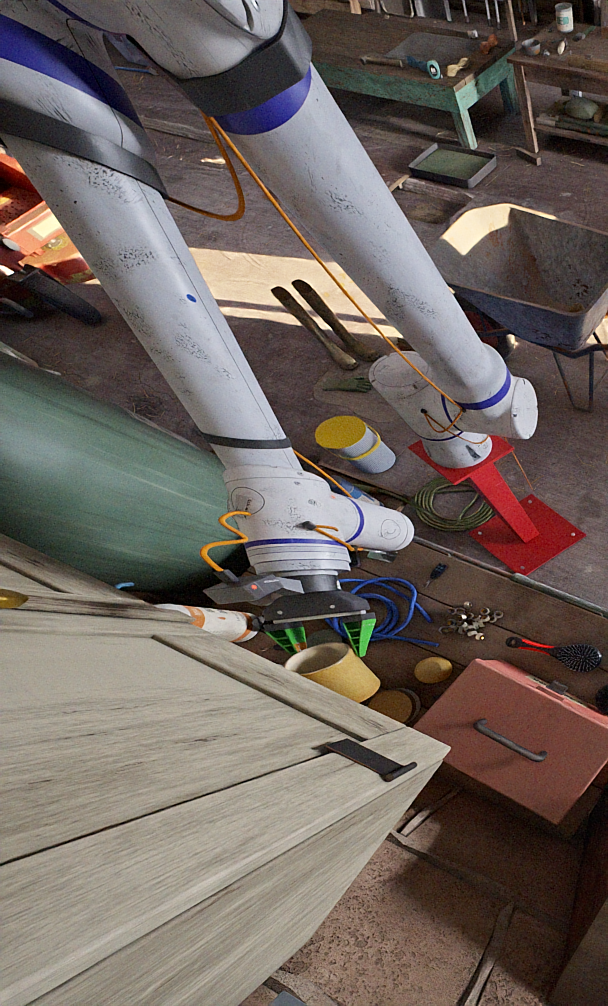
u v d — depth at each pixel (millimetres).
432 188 2555
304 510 413
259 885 188
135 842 155
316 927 328
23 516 570
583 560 1738
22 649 259
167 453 721
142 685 274
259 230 2477
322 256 2384
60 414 582
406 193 2628
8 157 1949
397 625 781
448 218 2540
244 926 201
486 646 761
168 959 156
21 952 110
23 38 246
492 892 475
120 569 729
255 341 2199
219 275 2369
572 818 669
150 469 684
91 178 294
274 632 448
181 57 260
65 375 2177
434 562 817
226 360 403
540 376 2050
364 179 358
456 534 1799
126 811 172
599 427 1942
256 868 180
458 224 1479
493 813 657
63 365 2200
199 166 2698
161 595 1088
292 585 407
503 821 645
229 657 369
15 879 126
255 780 217
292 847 200
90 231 311
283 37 263
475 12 3159
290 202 359
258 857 172
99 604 353
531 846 607
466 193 2507
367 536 518
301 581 421
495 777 566
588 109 2435
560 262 1614
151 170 317
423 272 459
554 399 2003
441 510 1839
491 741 581
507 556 1744
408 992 326
